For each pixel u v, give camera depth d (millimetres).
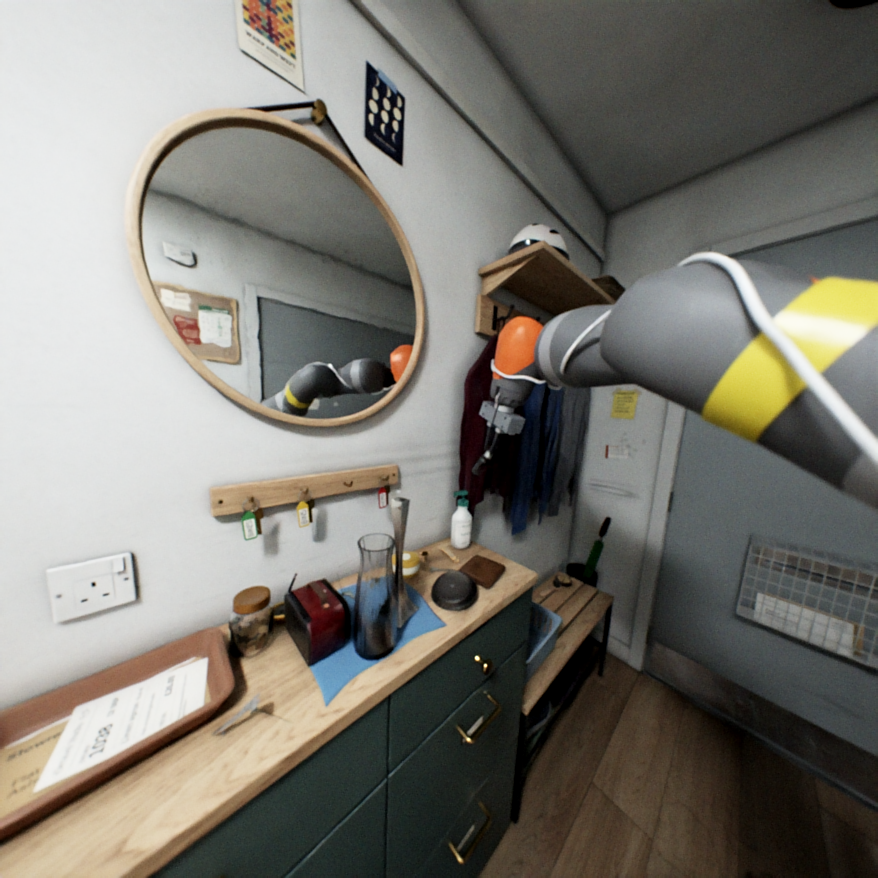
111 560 439
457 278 846
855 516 980
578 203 1261
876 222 919
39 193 361
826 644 996
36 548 396
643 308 265
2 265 350
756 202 1104
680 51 804
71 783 295
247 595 502
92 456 419
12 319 360
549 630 1166
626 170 1202
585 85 896
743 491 1177
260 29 478
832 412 170
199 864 308
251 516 532
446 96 730
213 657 471
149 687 422
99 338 408
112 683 417
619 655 1554
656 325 254
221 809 310
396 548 580
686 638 1345
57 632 418
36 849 273
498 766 772
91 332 403
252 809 339
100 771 306
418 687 510
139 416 445
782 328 194
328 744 398
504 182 927
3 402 363
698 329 229
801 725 1097
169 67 419
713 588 1264
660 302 253
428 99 705
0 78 333
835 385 177
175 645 467
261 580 595
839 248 973
